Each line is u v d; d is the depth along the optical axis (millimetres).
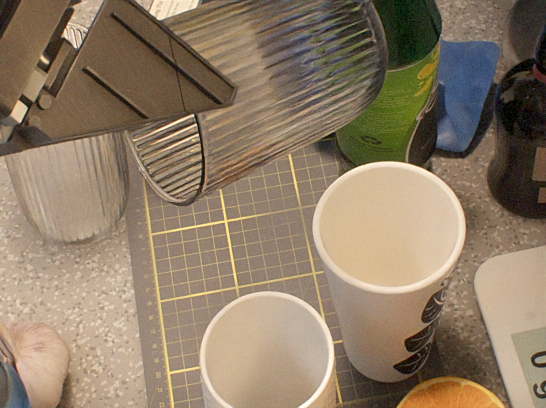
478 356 905
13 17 608
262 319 804
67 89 627
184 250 961
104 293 948
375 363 871
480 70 1008
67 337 930
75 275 957
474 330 917
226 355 812
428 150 907
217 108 662
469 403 851
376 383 895
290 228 966
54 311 942
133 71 645
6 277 959
